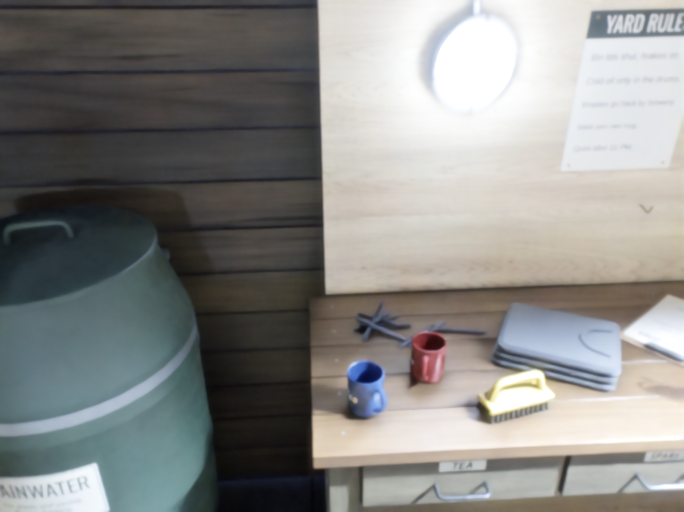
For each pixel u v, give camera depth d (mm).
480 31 1303
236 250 1718
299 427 2074
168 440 1285
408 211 1582
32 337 1048
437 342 1363
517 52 1399
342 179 1524
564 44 1398
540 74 1428
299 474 2281
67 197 1605
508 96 1449
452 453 1170
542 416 1246
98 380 1107
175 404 1279
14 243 1192
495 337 1503
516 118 1477
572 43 1399
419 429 1213
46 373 1064
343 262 1644
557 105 1469
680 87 1467
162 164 1578
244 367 1929
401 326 1539
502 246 1654
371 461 1165
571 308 1624
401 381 1350
